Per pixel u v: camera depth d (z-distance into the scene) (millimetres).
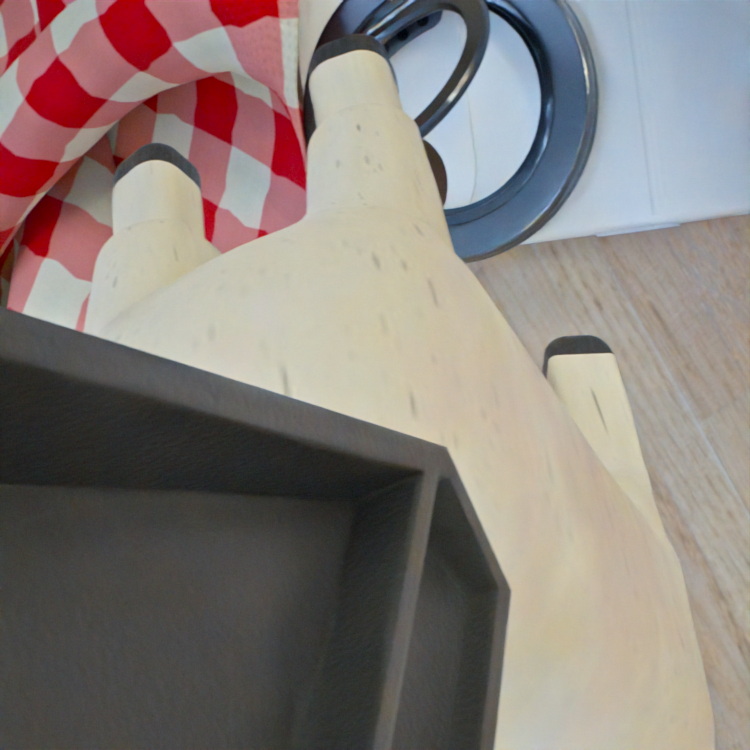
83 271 370
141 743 53
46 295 371
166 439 53
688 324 267
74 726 50
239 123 345
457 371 95
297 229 102
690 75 240
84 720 51
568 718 101
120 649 54
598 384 148
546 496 98
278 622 64
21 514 52
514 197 263
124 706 53
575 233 269
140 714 53
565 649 99
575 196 266
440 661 75
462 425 93
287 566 66
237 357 91
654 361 275
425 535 70
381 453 67
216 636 59
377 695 61
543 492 98
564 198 260
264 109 334
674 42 242
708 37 234
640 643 108
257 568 64
